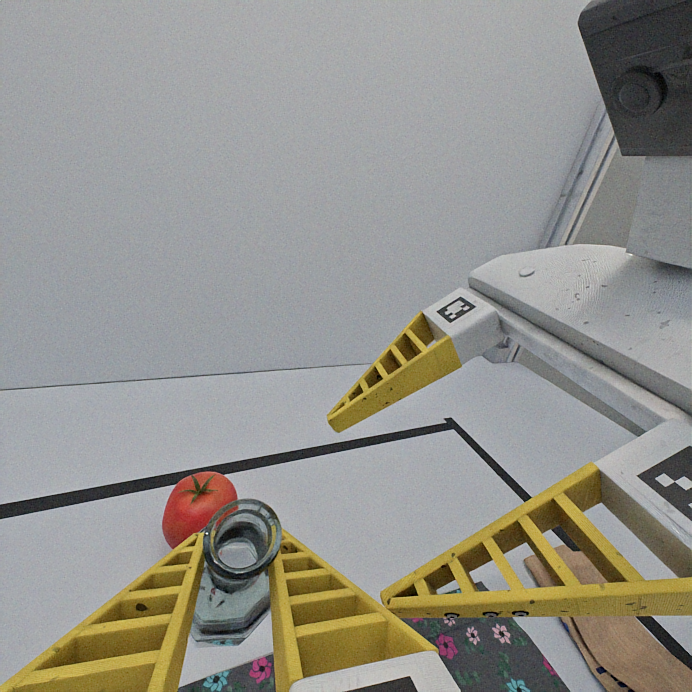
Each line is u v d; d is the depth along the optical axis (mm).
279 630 73
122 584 244
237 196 397
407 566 294
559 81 497
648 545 78
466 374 652
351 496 349
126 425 380
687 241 92
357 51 375
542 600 69
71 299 379
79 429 363
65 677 56
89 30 288
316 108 386
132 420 389
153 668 60
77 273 369
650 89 77
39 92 294
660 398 88
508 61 451
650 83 76
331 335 553
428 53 406
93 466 326
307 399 486
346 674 59
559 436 518
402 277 555
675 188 91
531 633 264
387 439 439
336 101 391
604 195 1017
